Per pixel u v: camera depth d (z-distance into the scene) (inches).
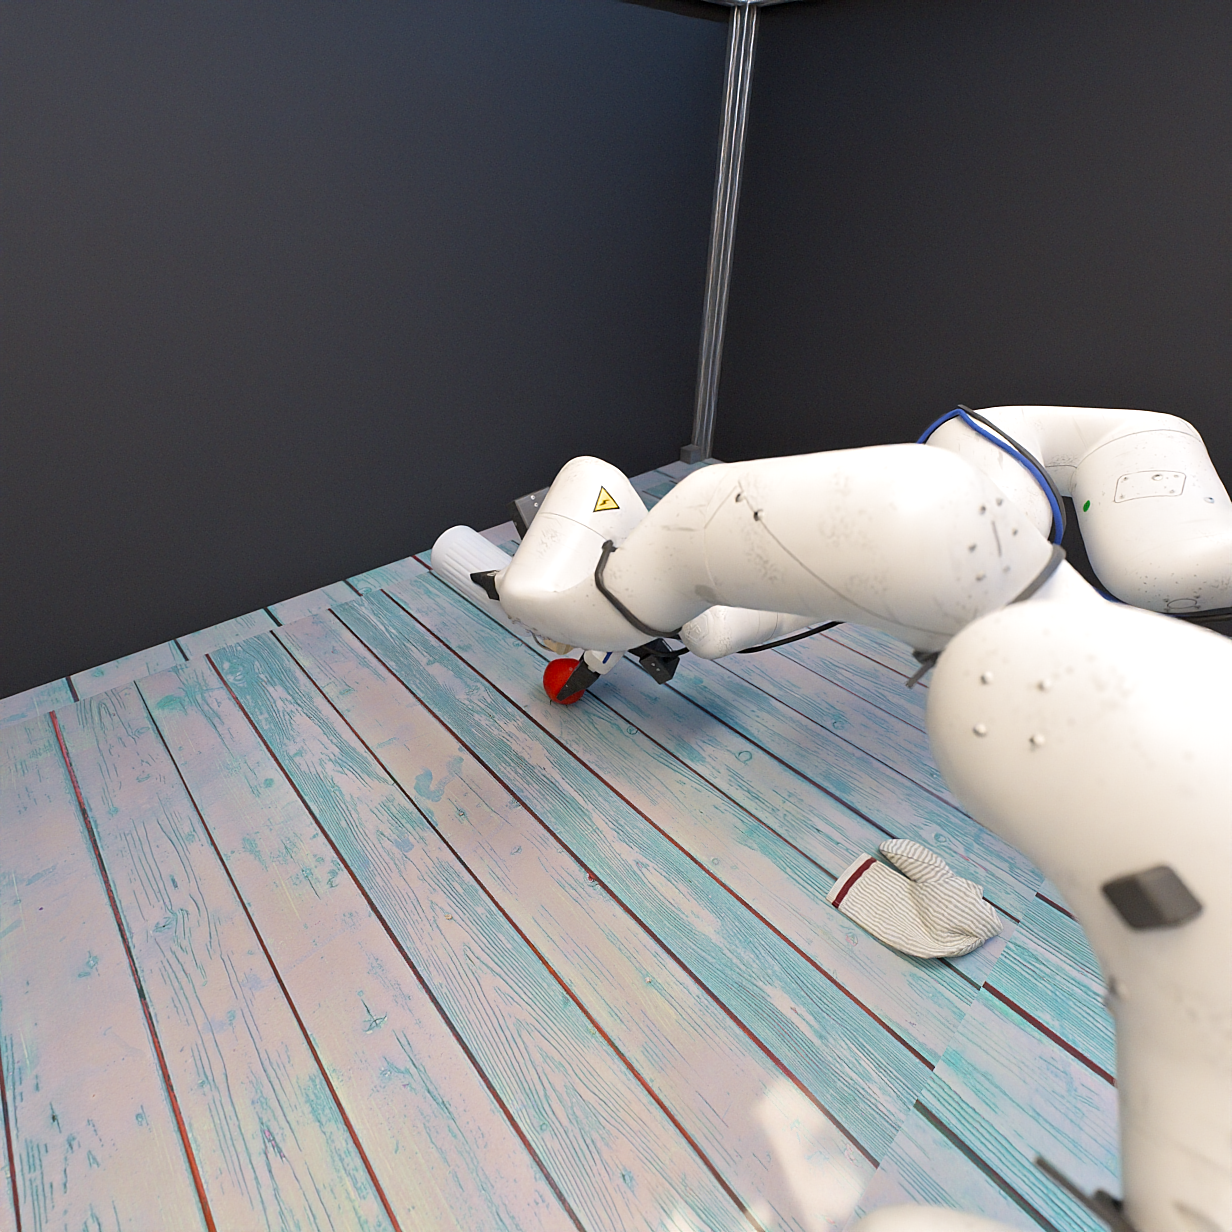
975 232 42.09
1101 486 19.49
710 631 24.82
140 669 36.65
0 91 26.06
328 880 25.95
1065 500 43.98
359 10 32.46
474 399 45.79
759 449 60.58
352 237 36.32
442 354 42.76
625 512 19.00
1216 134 33.40
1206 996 6.26
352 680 36.03
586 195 45.05
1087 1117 19.99
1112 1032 21.94
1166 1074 6.67
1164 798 6.32
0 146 26.61
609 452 57.23
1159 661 6.62
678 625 16.37
